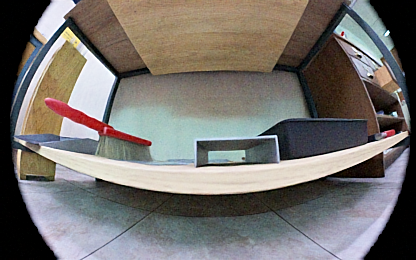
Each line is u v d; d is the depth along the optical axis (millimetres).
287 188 563
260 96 767
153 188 81
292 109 736
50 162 273
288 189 540
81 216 167
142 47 493
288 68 760
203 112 745
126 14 303
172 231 236
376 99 426
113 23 398
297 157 150
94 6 260
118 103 793
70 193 256
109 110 724
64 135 737
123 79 861
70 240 75
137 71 789
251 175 83
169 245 177
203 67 686
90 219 176
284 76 817
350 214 140
